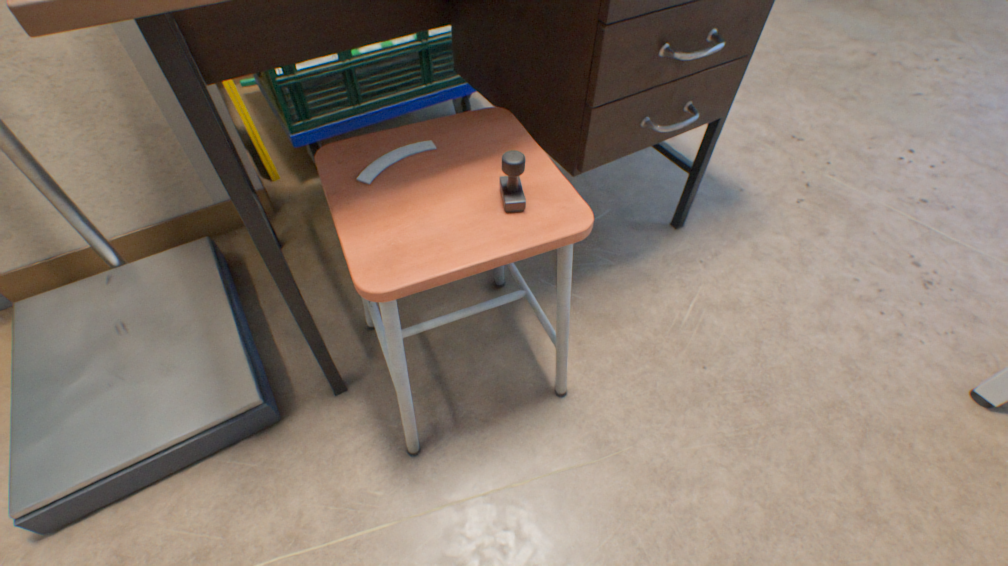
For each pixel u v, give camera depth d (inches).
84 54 35.02
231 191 22.82
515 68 36.88
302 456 35.59
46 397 34.34
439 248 23.57
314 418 37.46
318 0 36.34
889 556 31.63
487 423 37.30
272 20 35.65
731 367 40.43
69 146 38.25
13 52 33.06
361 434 36.68
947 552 31.80
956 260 48.18
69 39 34.07
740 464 35.35
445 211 25.23
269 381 39.43
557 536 32.31
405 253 23.36
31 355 36.50
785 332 42.66
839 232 50.61
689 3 29.43
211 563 31.19
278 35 36.52
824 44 77.73
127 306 39.42
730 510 33.36
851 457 35.70
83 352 36.68
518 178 25.77
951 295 45.37
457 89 56.81
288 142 60.14
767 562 31.37
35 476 30.91
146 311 39.12
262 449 35.90
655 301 44.76
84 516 32.94
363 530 32.48
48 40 33.56
